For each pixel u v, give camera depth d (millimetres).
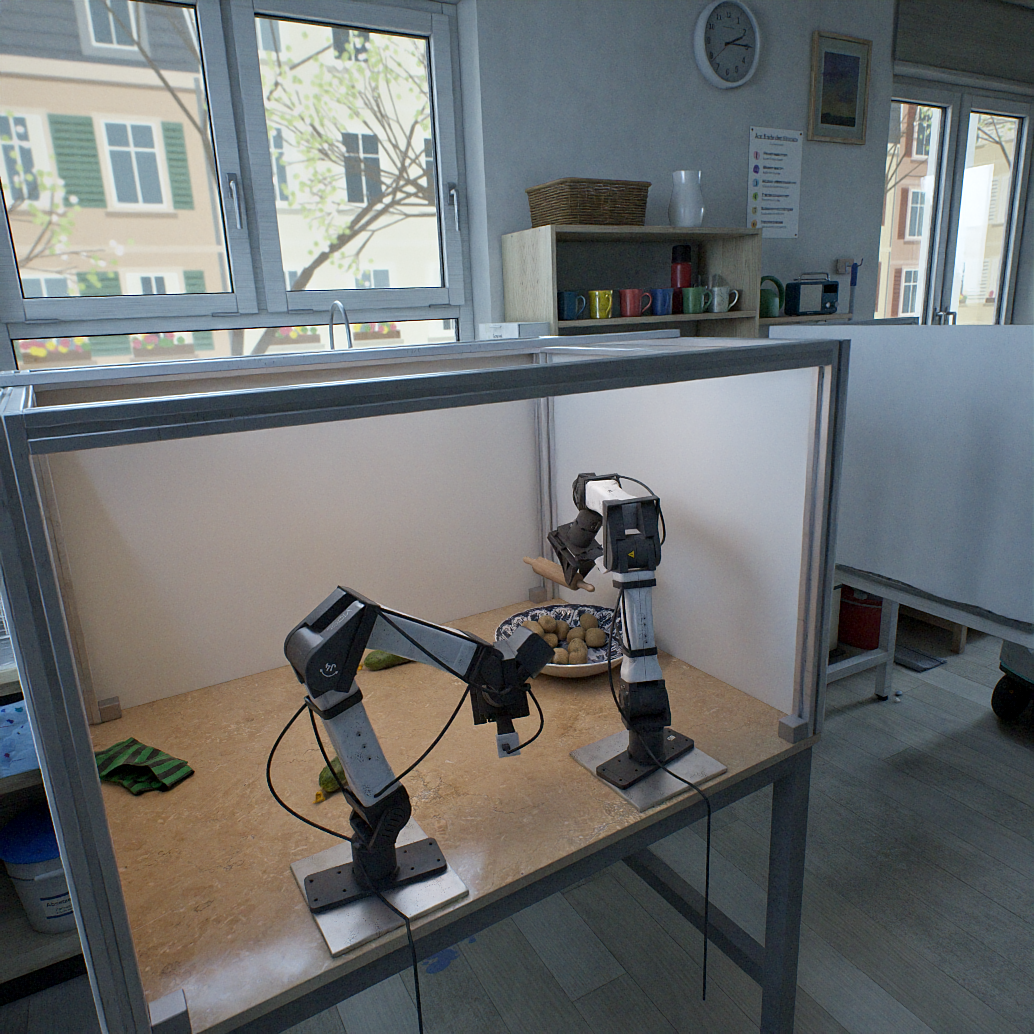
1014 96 3991
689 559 1686
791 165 3170
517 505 2089
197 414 765
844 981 1842
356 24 2372
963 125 3810
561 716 1547
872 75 3288
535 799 1289
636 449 1777
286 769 1406
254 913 1068
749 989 1832
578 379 1002
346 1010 1823
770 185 3138
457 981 1889
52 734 745
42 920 1923
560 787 1318
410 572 1957
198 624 1702
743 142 3029
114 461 1548
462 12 2494
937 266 3940
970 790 2525
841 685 3242
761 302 3067
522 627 1191
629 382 1036
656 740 1332
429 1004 1829
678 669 1724
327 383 845
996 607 1943
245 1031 936
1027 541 1847
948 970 1860
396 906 1057
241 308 2370
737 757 1382
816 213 3298
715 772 1327
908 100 3608
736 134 3005
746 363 1160
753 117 3027
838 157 3292
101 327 2220
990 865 2193
